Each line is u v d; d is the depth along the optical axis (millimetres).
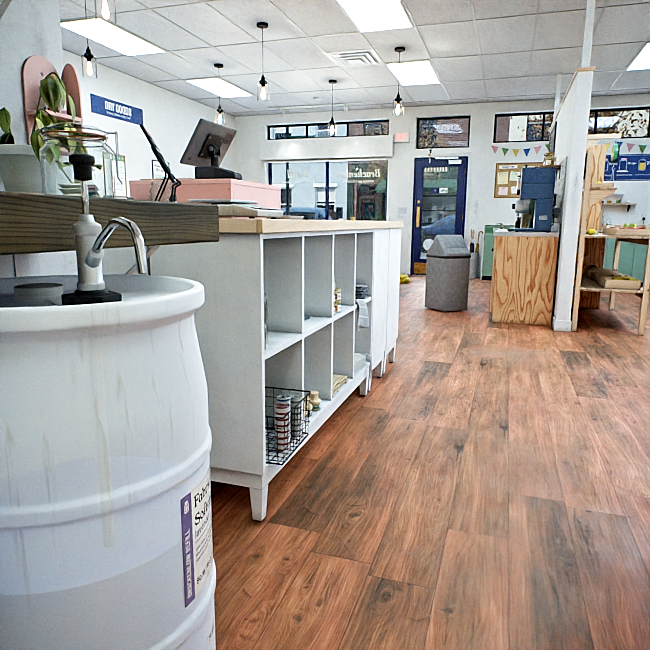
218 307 1690
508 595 1459
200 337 1729
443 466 2228
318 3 5220
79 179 777
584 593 1470
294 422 1854
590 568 1577
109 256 1784
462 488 2045
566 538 1726
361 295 2894
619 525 1803
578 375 3583
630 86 8250
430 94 8887
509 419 2768
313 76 7846
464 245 6081
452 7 5283
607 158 8975
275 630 1327
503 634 1321
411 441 2479
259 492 1772
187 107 9297
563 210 5087
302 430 1955
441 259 5979
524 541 1708
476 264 9724
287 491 2010
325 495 1983
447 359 3972
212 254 1665
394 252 3552
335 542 1693
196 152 2296
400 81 8023
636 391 3251
